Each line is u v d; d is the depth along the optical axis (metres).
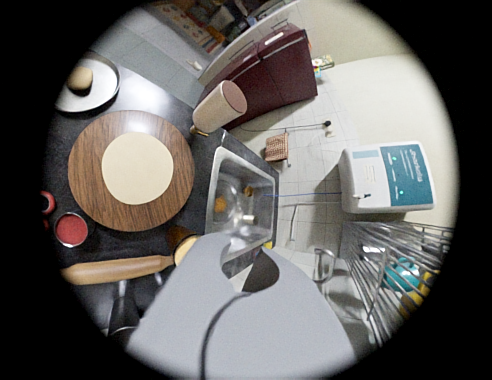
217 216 0.544
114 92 0.095
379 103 0.415
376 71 0.390
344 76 0.595
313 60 0.618
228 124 1.292
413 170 0.198
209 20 0.963
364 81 0.478
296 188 0.756
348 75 0.569
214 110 0.167
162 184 0.177
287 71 0.577
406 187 0.216
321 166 0.671
